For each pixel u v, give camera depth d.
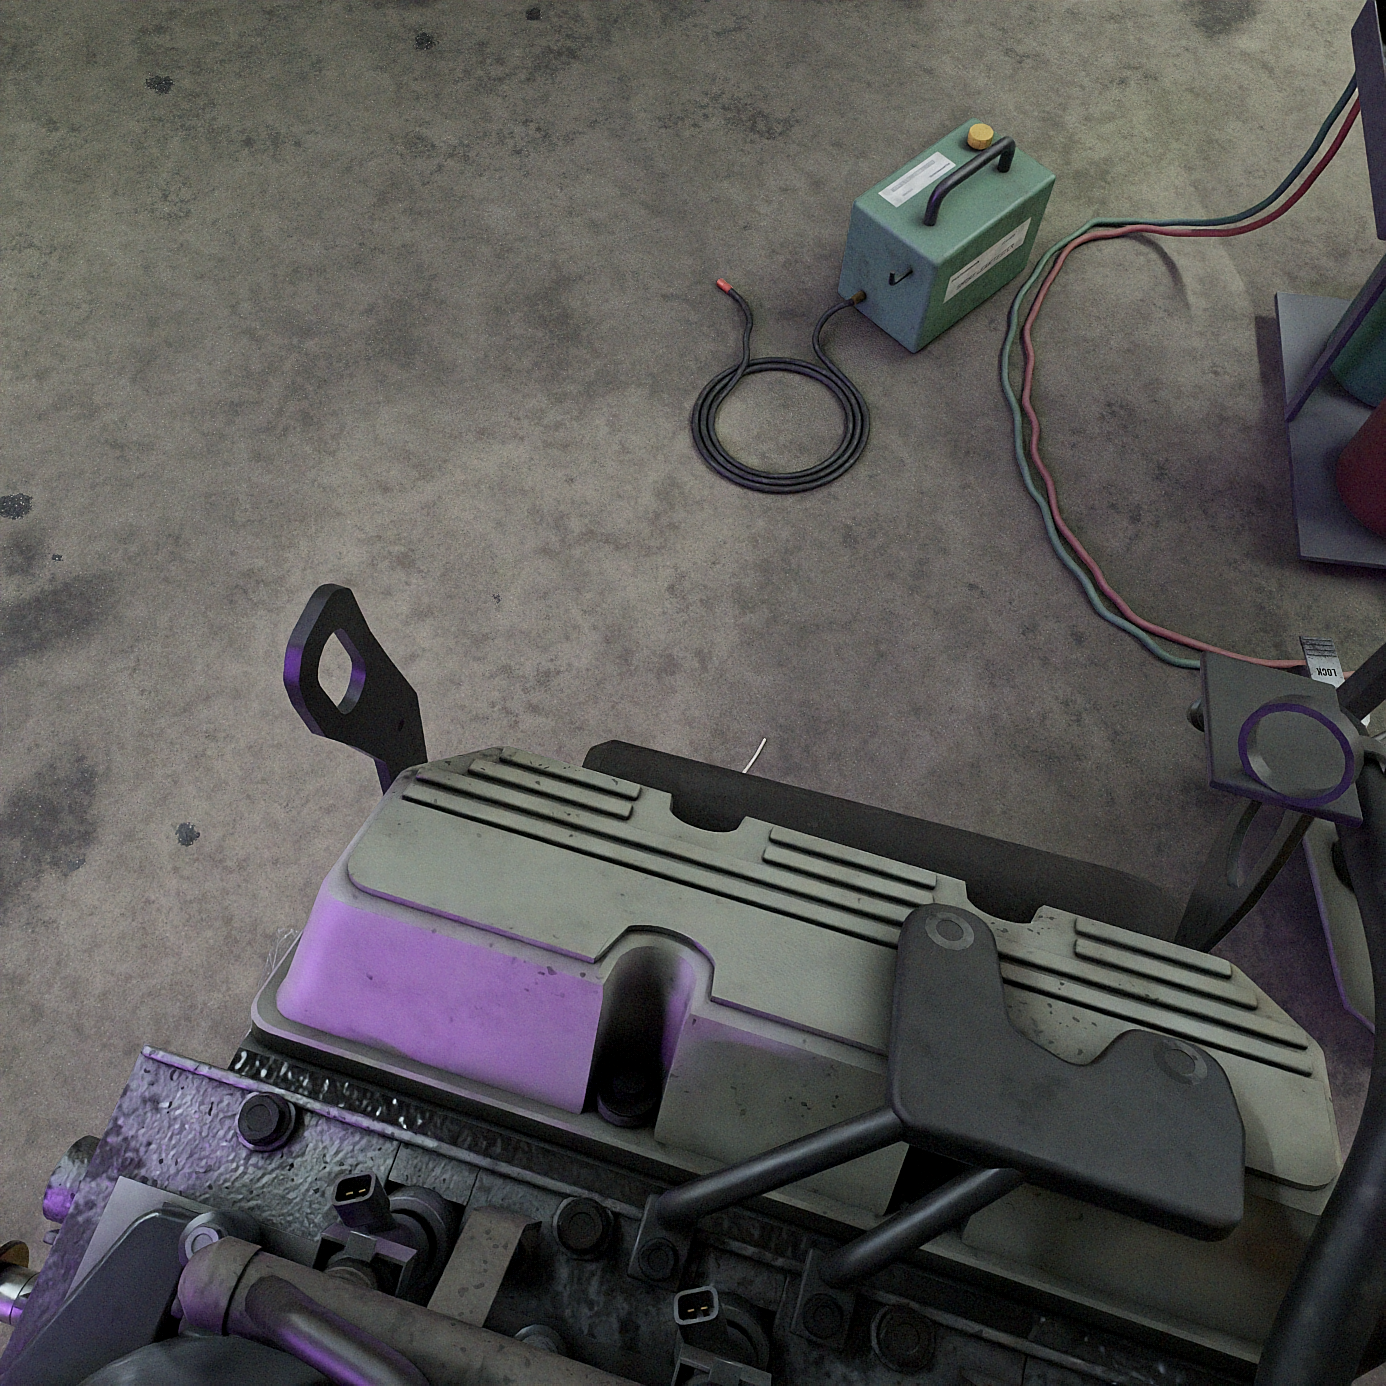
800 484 1.802
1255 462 1.842
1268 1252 0.410
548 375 1.883
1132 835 1.587
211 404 1.844
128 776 1.591
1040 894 0.630
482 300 1.942
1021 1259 0.435
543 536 1.760
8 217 1.990
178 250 1.970
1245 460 1.843
